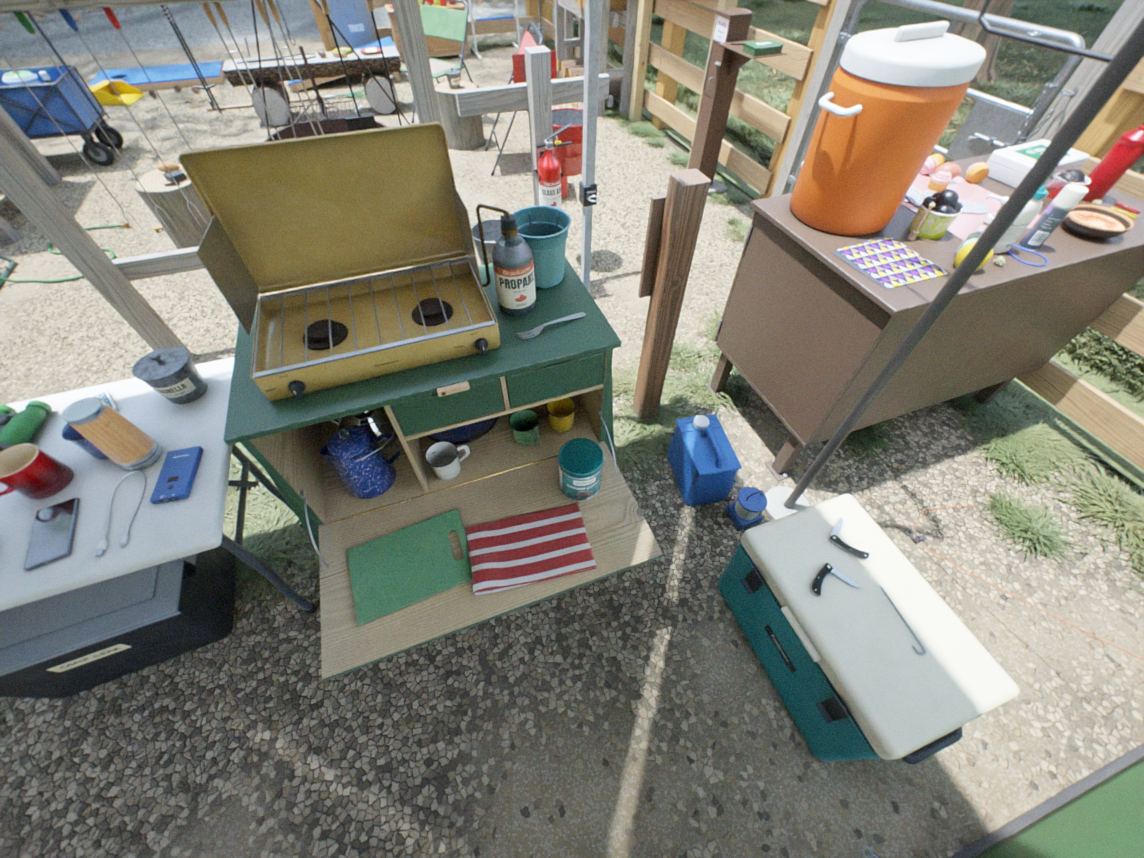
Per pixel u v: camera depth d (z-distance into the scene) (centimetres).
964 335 148.8
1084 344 239.2
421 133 102.4
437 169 108.1
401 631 109.9
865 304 131.6
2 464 99.9
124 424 101.5
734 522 178.5
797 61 274.4
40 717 141.1
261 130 434.9
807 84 275.0
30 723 140.2
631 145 415.1
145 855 121.7
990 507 183.8
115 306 207.1
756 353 182.9
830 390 152.3
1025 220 130.9
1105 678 147.0
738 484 191.8
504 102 208.0
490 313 106.4
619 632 155.4
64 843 123.5
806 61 269.0
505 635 154.9
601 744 135.6
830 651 113.5
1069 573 168.4
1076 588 164.9
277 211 102.9
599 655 150.9
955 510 184.5
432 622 111.1
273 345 106.2
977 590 164.2
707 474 166.5
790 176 300.9
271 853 121.5
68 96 351.5
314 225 107.1
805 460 199.1
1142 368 227.8
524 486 135.0
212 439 113.0
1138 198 163.9
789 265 154.5
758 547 130.6
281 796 128.8
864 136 125.6
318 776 131.6
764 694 143.7
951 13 199.6
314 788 130.0
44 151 401.3
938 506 185.6
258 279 110.7
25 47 605.0
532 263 110.0
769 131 307.5
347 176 103.0
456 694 144.1
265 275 110.6
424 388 101.7
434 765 133.0
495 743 135.9
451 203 114.0
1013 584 165.7
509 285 110.3
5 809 127.9
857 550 128.5
